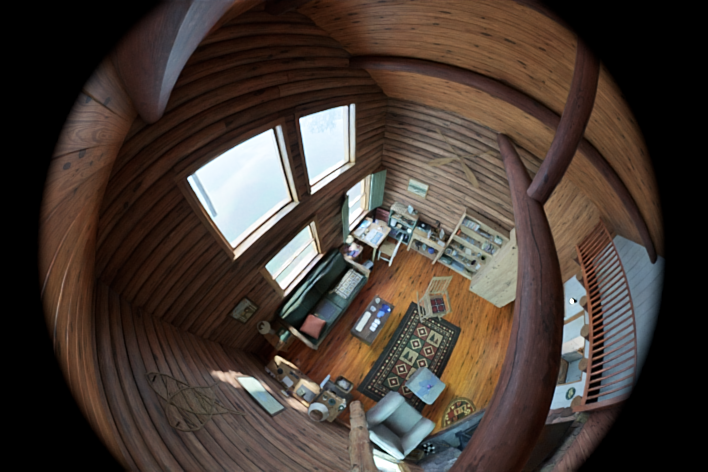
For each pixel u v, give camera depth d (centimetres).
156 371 59.0
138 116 35.6
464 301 404.9
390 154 375.6
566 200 162.4
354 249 432.8
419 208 435.8
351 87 194.8
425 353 337.5
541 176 61.2
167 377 65.8
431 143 300.2
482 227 344.6
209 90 74.0
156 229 92.0
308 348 351.4
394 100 274.6
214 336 197.4
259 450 72.5
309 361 334.3
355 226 461.1
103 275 45.6
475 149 251.0
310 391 248.1
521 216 73.9
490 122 187.0
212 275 169.3
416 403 272.2
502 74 75.1
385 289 434.8
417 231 439.9
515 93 82.0
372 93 237.3
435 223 433.9
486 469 12.0
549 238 51.3
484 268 380.0
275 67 102.3
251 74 91.5
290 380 259.2
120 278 63.9
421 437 186.3
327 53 127.5
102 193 31.3
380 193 442.9
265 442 87.7
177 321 135.0
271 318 319.5
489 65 75.0
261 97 115.3
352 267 426.8
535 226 59.9
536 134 125.4
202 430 51.1
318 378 312.8
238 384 155.9
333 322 348.8
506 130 176.7
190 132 83.4
